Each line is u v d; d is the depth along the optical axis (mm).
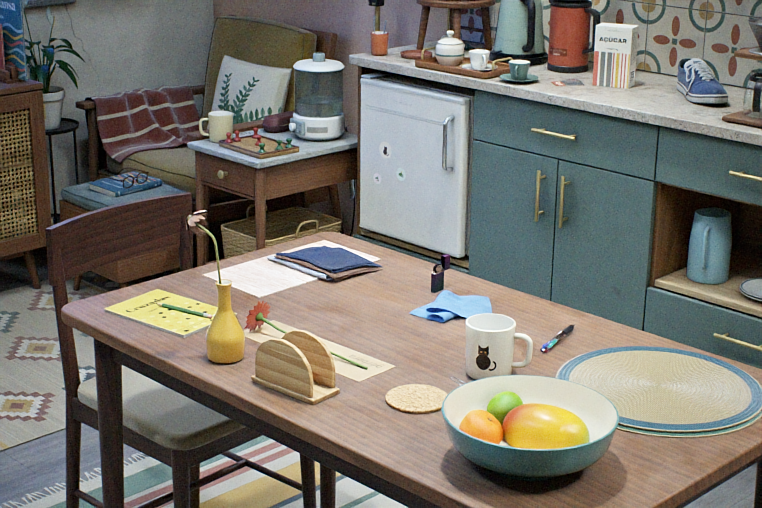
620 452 1951
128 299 2531
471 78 3921
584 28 3976
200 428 2656
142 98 5060
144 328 2393
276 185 4251
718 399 2108
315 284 2619
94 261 2910
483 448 1808
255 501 3318
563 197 3752
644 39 4021
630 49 3759
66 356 2852
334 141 4428
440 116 4046
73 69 4817
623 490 1843
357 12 4883
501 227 3983
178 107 5197
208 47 5503
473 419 1900
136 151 4907
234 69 4942
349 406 2092
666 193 3598
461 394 1972
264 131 4550
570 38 3973
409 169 4190
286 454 3559
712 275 3611
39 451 3571
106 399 2526
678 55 3950
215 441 2719
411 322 2432
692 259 3631
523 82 3845
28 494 3347
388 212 4301
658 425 2018
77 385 2874
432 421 2044
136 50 5258
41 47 4959
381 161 4272
